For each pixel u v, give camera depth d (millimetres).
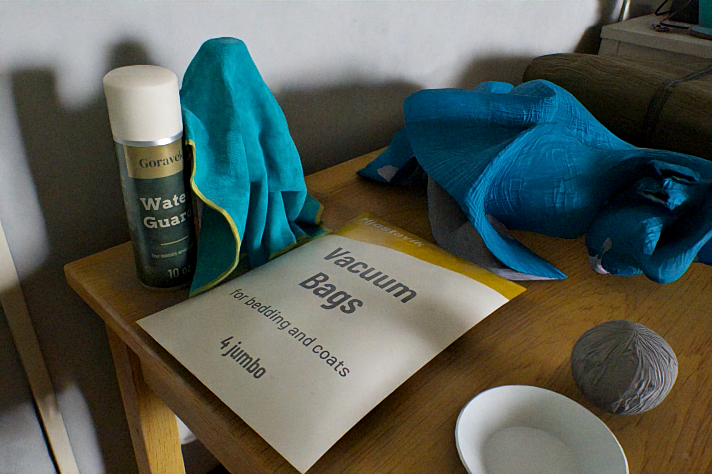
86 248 627
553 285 586
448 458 399
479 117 645
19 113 526
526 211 596
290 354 438
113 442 766
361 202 723
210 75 513
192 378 453
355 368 430
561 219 590
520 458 396
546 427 418
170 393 590
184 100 523
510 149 573
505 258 569
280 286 506
